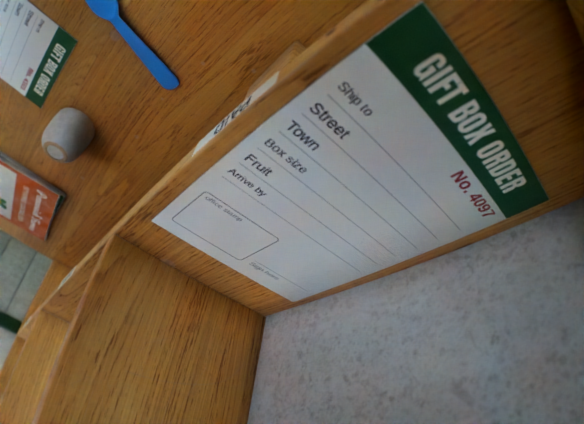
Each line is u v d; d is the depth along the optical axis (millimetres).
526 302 184
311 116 174
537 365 162
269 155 196
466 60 141
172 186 226
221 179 214
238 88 397
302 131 181
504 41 131
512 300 191
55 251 758
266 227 244
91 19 343
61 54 376
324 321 295
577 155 166
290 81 162
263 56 364
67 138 417
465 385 185
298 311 325
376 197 210
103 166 520
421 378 207
